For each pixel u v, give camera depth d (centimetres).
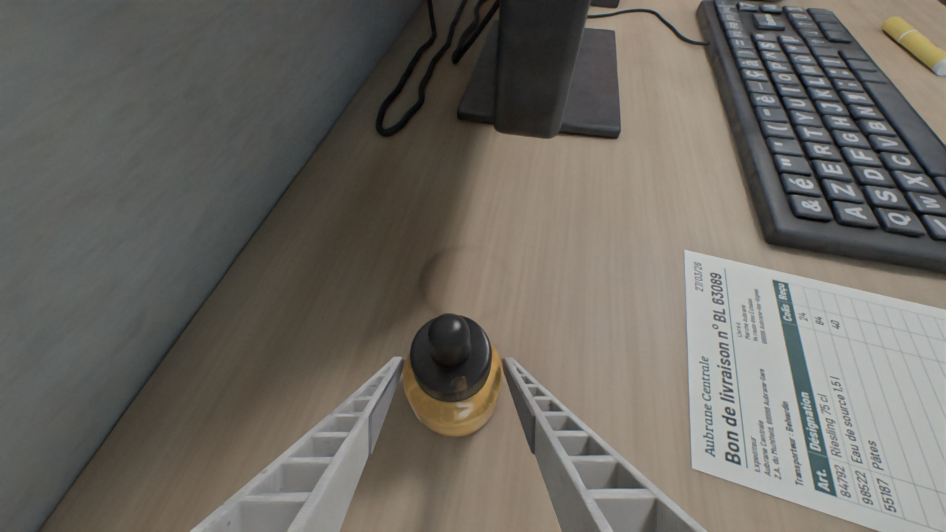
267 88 26.6
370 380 13.7
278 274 25.2
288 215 28.5
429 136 34.4
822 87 35.6
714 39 42.9
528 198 29.5
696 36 46.6
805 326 22.6
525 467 18.2
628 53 44.0
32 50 14.1
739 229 27.4
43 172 15.1
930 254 24.0
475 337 15.7
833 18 44.7
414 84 40.0
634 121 35.7
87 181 16.6
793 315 23.1
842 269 25.2
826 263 25.5
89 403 18.3
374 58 42.2
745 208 28.7
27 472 16.3
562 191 29.9
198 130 21.7
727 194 29.6
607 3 51.6
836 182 27.4
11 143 14.0
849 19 49.5
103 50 16.4
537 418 10.5
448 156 32.7
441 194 29.8
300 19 28.8
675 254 26.1
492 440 19.0
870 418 19.5
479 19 50.1
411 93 38.9
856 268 25.3
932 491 17.5
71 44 15.3
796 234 25.3
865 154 29.3
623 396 20.2
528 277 25.0
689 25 48.6
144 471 18.2
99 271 17.7
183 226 21.8
